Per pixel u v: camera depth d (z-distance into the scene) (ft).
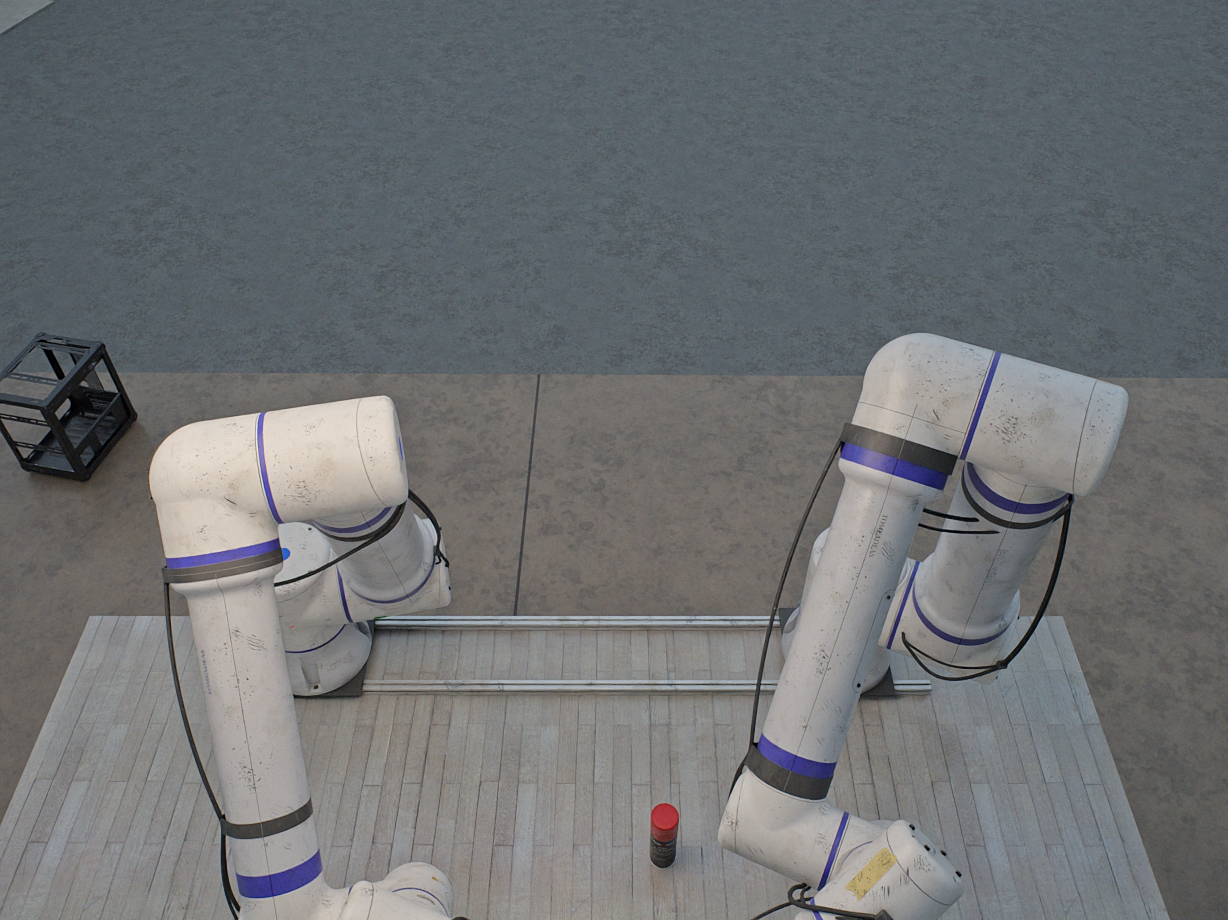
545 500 10.426
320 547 5.670
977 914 5.260
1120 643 9.185
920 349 3.921
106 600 9.597
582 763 5.863
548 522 10.223
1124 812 5.631
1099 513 10.249
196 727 6.036
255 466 3.780
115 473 10.731
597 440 11.016
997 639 5.278
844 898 3.623
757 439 11.008
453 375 11.760
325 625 5.767
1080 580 9.675
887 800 5.693
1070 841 5.521
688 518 10.246
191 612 3.887
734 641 6.427
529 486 10.561
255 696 3.872
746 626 6.450
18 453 10.586
